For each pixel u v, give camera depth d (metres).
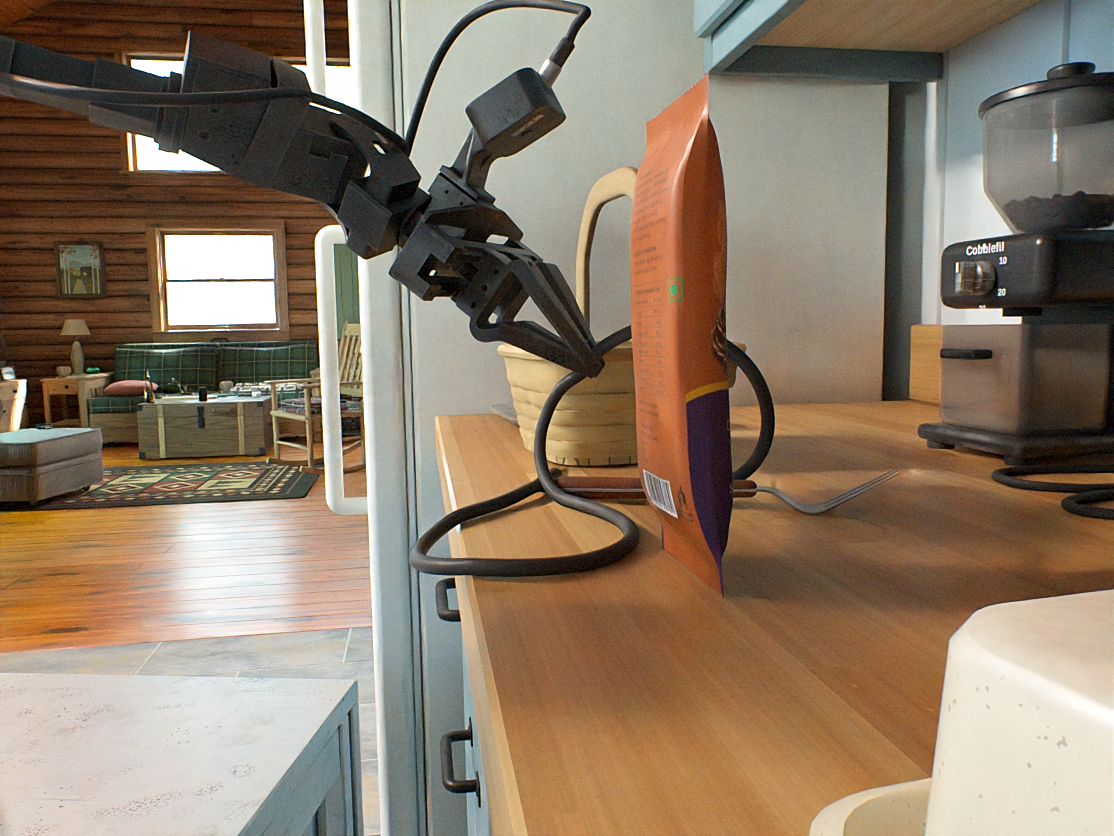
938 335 1.052
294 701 0.609
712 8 0.928
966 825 0.134
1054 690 0.119
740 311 1.084
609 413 0.628
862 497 0.514
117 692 0.629
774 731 0.223
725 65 0.988
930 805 0.145
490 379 1.040
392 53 0.997
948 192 1.058
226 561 3.741
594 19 1.018
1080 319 0.661
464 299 0.493
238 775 0.509
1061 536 0.415
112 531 4.337
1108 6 0.808
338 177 0.527
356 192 0.499
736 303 1.082
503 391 1.045
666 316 0.330
